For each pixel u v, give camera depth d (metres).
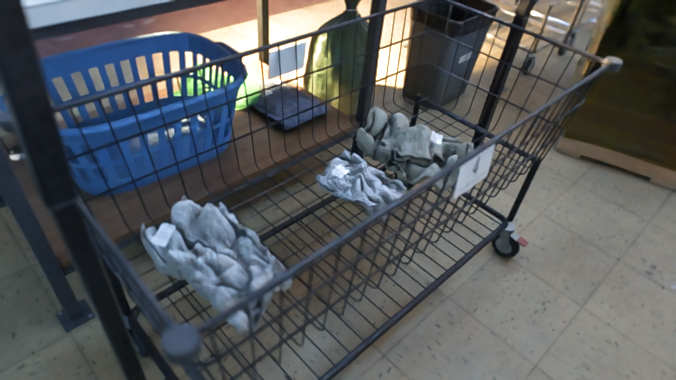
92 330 1.278
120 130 1.203
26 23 0.467
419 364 1.276
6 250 1.459
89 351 1.232
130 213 1.314
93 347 1.241
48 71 1.398
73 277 1.403
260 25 1.969
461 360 1.294
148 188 1.397
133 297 0.772
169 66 1.631
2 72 0.476
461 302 1.443
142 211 1.324
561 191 1.898
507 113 2.338
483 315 1.413
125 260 0.577
